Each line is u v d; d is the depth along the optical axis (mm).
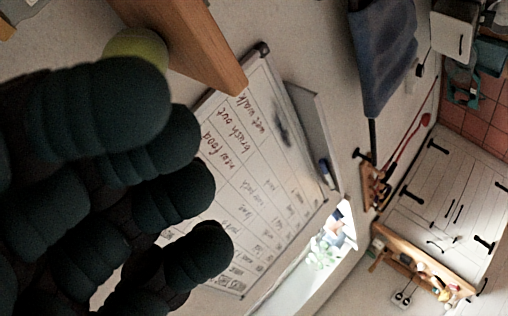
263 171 600
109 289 475
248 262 746
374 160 840
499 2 664
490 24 690
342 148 830
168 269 66
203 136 453
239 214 615
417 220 1446
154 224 62
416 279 1604
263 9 421
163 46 238
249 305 934
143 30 226
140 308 60
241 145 520
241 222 634
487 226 1185
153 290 64
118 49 214
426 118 1138
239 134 504
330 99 667
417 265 1457
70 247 51
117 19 291
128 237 62
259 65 459
